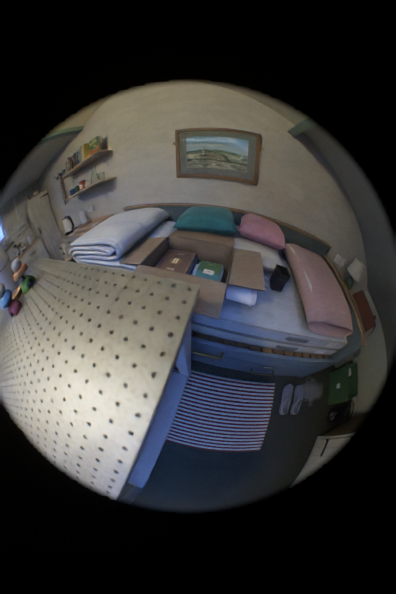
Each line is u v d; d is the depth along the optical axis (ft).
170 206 3.167
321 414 1.385
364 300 1.868
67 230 3.283
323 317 1.264
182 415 2.244
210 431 1.948
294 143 0.771
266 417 1.979
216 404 2.398
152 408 0.326
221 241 1.990
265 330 1.619
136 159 2.235
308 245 2.546
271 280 2.030
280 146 1.073
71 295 0.644
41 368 0.320
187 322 0.549
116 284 0.701
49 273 0.847
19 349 0.321
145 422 0.290
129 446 0.214
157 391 0.367
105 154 1.927
